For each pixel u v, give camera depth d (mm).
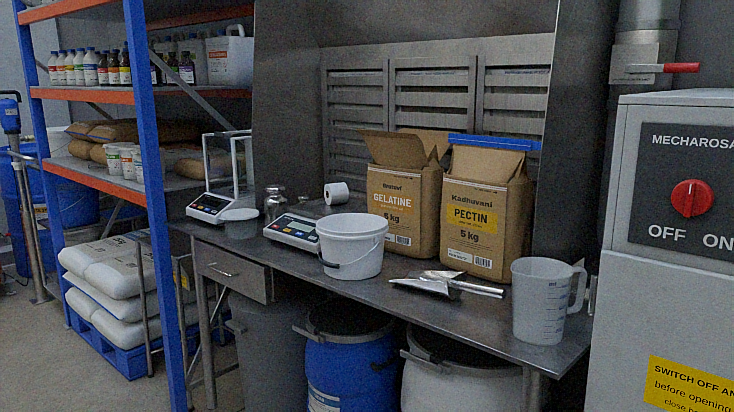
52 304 3316
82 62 2378
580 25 1119
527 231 1292
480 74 1489
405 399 1349
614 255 864
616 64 1196
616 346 891
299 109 1917
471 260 1331
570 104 1148
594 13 1164
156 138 1857
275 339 1831
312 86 1945
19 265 3754
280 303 1833
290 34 1833
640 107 812
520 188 1232
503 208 1240
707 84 1212
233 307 1858
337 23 1779
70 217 3068
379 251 1344
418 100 1662
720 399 794
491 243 1278
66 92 2292
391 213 1493
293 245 1555
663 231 819
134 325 2468
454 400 1219
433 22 1535
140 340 2471
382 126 1814
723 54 1180
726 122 739
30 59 2644
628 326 870
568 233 1266
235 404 2285
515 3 1333
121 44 3336
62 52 2548
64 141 2957
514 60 1411
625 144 837
